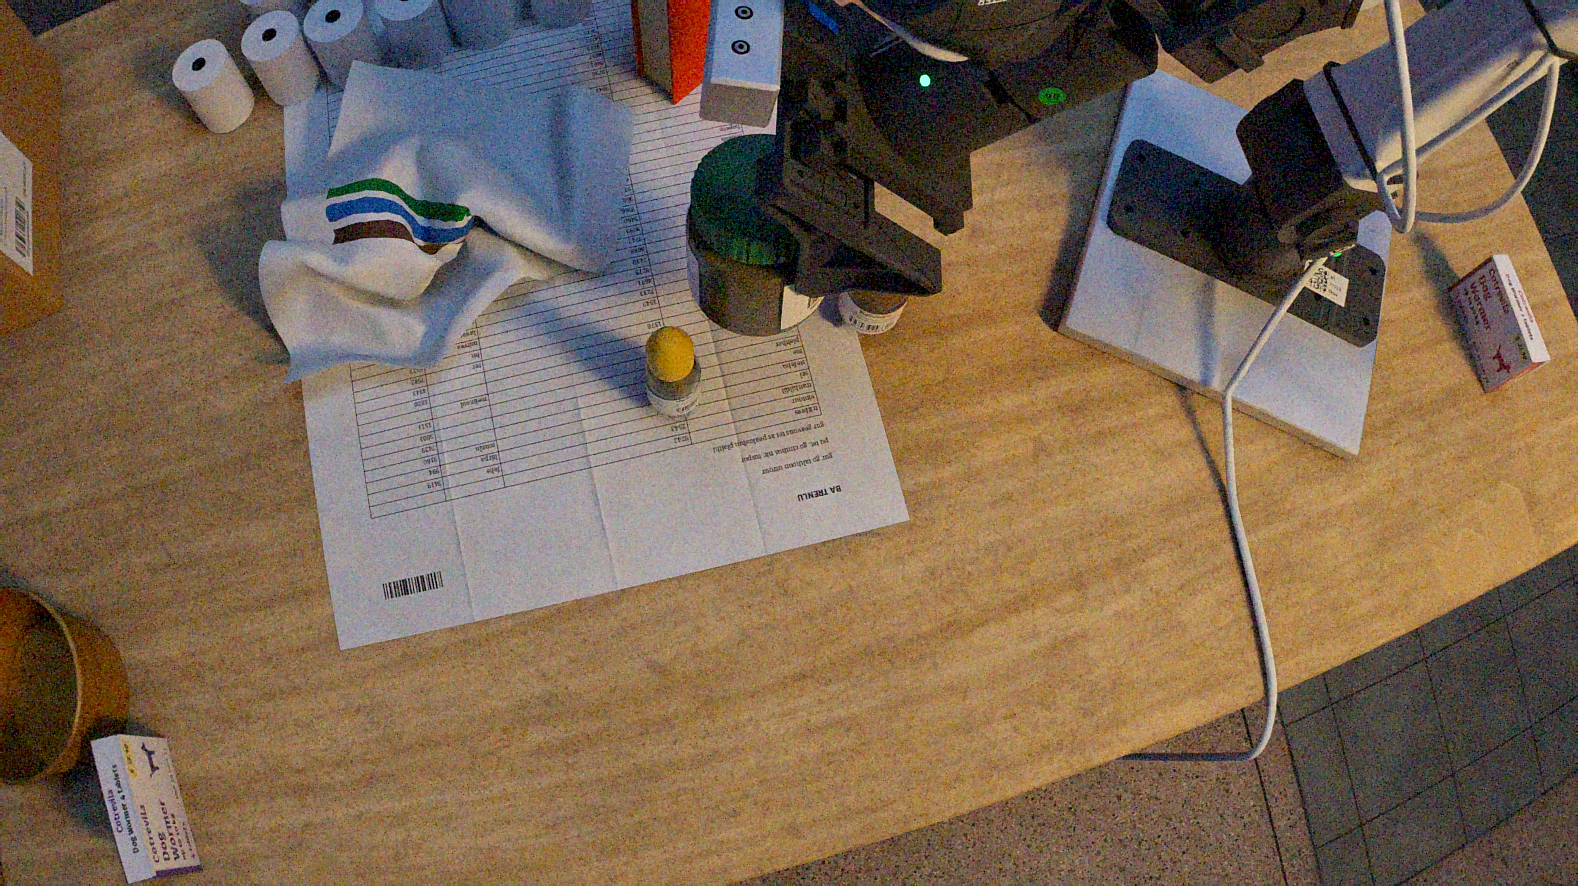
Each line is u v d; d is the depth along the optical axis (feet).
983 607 1.986
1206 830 4.582
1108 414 2.094
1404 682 4.780
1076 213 2.206
